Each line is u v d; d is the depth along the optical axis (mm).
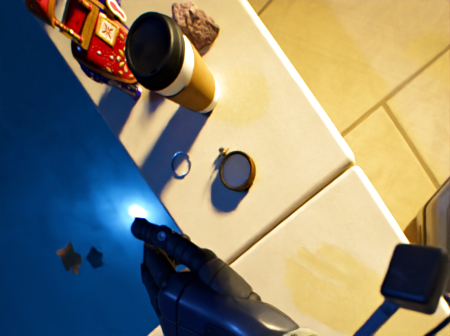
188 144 384
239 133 362
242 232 397
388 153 755
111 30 301
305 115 336
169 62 262
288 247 385
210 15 332
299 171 355
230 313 197
